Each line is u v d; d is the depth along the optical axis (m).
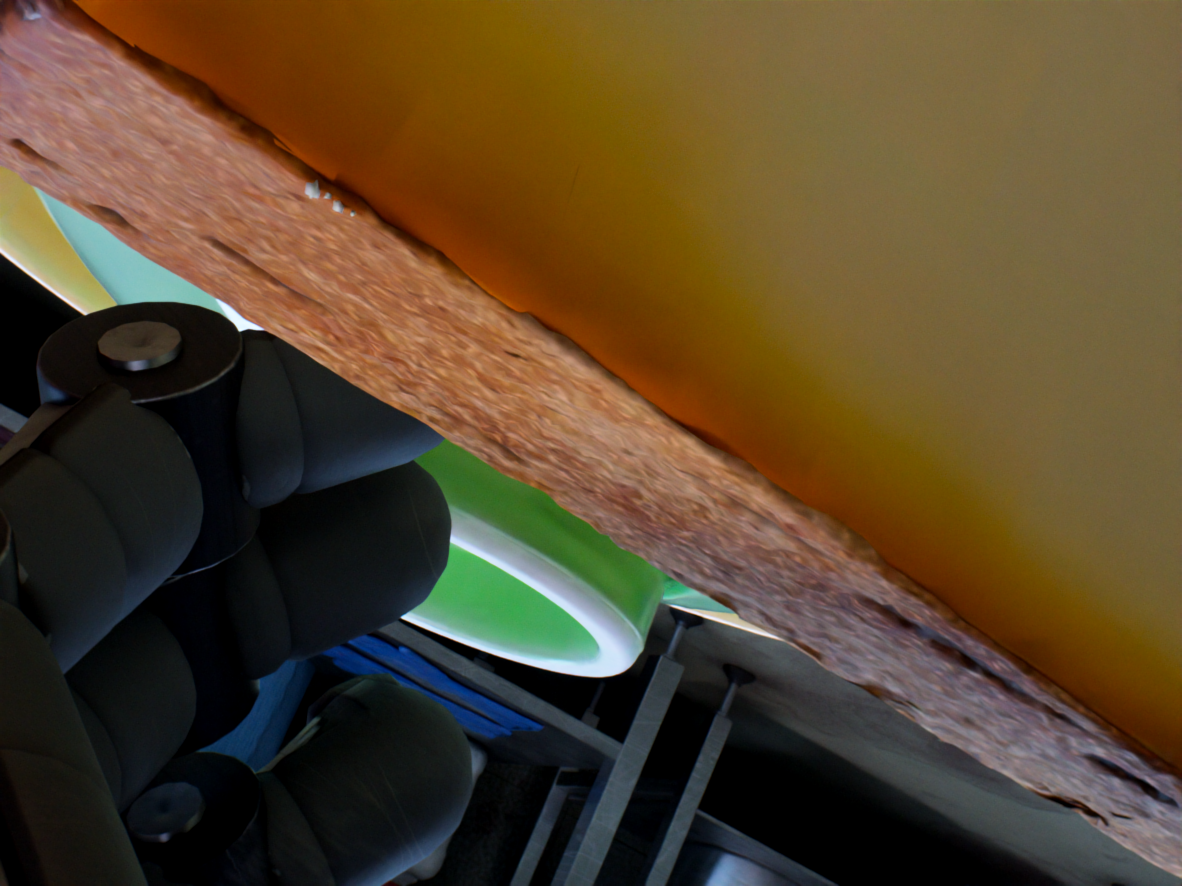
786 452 0.118
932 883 5.058
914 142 0.122
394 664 4.098
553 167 0.114
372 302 0.118
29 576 0.161
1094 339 0.127
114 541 0.166
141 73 0.107
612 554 0.236
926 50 0.123
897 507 0.120
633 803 4.468
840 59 0.121
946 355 0.122
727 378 0.117
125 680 0.179
